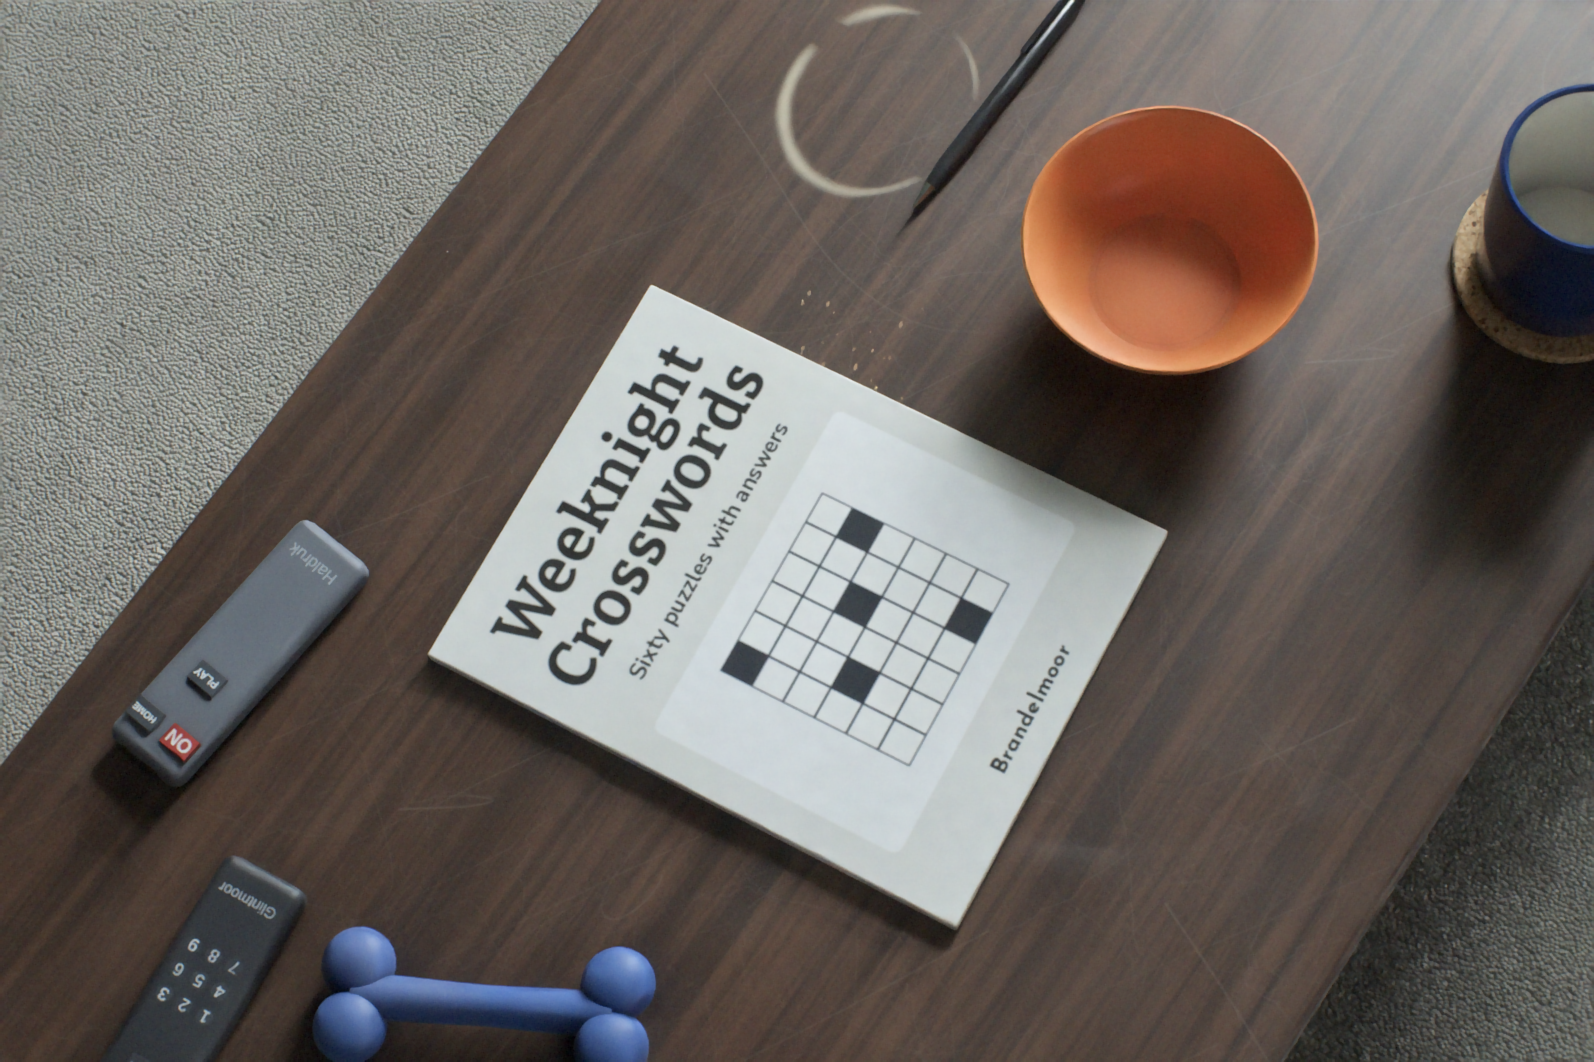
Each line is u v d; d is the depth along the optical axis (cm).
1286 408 147.5
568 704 143.8
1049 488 146.0
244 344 202.8
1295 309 143.2
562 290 152.0
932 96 154.4
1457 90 152.7
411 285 152.6
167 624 147.3
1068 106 153.7
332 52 209.9
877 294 150.9
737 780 142.1
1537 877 185.5
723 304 151.2
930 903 139.6
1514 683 142.2
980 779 141.4
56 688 195.5
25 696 195.4
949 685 143.0
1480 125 152.0
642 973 137.3
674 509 146.8
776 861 141.5
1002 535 145.4
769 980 139.6
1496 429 146.5
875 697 143.0
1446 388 147.4
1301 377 148.0
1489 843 186.4
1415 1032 182.8
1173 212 150.6
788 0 156.7
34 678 195.8
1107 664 143.7
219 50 210.5
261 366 202.2
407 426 150.0
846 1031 138.6
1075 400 148.3
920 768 141.7
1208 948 138.9
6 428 201.8
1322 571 144.6
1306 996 137.9
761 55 155.7
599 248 152.6
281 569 146.1
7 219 207.1
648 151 154.3
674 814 142.6
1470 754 141.2
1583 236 148.3
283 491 149.3
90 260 205.6
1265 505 145.9
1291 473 146.4
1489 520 145.0
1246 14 154.8
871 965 139.6
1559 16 153.7
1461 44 153.5
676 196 153.3
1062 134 153.2
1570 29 153.4
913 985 139.2
